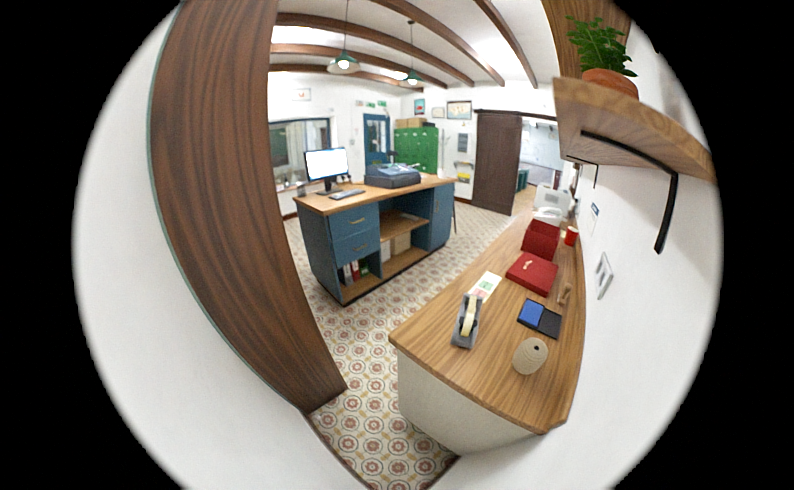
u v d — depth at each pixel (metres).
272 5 0.167
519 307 0.532
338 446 0.691
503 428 0.297
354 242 1.507
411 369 0.489
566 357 0.342
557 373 0.312
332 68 1.174
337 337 1.435
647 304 0.118
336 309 1.709
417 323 0.511
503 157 3.447
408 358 0.473
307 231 1.643
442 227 2.417
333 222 1.312
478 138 3.662
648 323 0.100
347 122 3.925
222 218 0.375
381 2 0.788
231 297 0.441
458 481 0.314
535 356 0.311
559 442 0.136
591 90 0.076
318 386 0.839
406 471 0.570
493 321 0.497
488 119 3.319
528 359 0.316
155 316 0.138
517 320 0.481
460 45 1.555
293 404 0.737
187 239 0.309
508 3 0.592
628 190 0.265
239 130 0.329
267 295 0.534
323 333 1.459
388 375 1.160
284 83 2.567
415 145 4.548
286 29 1.014
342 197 1.436
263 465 0.144
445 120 4.069
